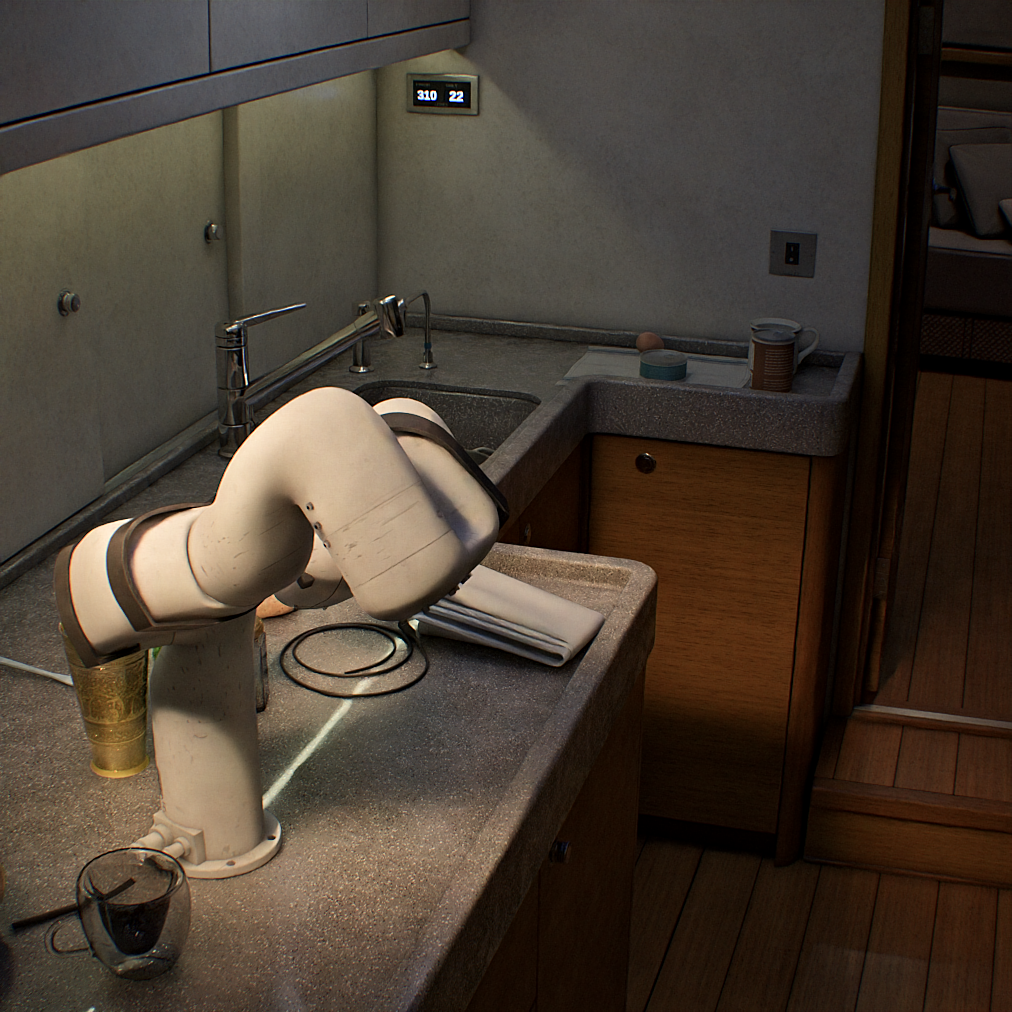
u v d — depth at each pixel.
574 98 2.981
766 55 2.847
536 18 2.946
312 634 1.905
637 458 2.842
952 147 5.623
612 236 3.055
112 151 2.204
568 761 1.635
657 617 2.941
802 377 2.930
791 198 2.928
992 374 5.571
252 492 1.117
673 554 2.888
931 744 3.143
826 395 2.828
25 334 2.017
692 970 2.751
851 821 3.019
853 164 2.872
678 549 2.882
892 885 2.989
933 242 5.450
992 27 5.763
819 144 2.877
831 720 3.240
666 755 3.037
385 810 1.543
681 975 2.738
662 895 2.969
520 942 1.593
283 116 2.694
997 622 3.655
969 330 5.496
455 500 1.224
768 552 2.833
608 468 2.867
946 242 5.459
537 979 1.695
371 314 2.404
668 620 2.937
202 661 1.367
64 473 2.154
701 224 2.996
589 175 3.026
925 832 2.982
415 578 1.112
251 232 2.614
